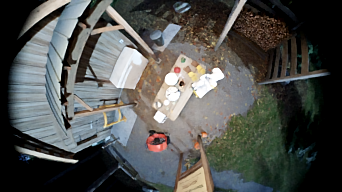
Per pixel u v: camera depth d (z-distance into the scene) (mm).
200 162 1092
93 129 1880
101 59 1299
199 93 1440
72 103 524
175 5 1703
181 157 1947
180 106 1355
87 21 269
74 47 312
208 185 504
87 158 2654
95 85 1490
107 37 1081
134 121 2605
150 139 2091
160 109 1454
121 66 1649
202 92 1423
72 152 941
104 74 1627
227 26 813
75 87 919
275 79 758
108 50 1334
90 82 1297
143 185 2984
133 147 2744
